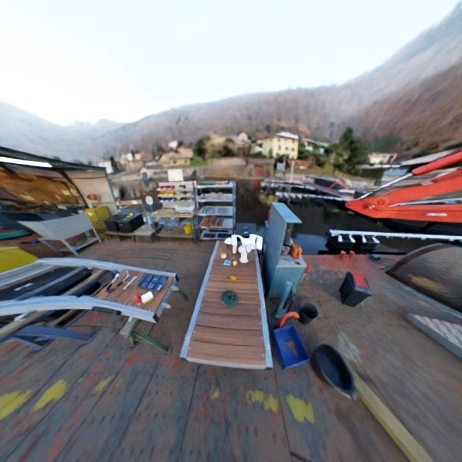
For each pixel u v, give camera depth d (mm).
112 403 1004
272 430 891
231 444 857
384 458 904
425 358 1295
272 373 1117
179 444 866
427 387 1153
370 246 3936
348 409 986
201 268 2638
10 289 1512
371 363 1194
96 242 3360
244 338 1017
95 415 985
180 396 992
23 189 3778
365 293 1488
